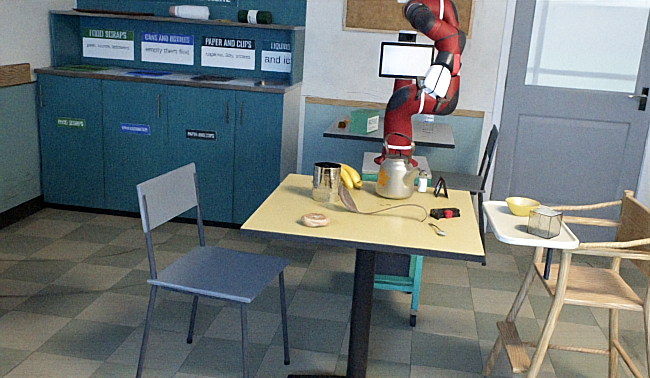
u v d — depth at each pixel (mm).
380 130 3907
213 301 3203
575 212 4397
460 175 4153
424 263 3886
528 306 3382
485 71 4256
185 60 4519
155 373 2547
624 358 2395
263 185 4091
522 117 4305
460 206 2398
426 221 2192
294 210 2218
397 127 2958
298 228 2036
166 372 2559
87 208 4401
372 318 3132
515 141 4346
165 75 4208
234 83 4013
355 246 1965
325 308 3205
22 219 4191
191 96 4019
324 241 1976
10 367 2522
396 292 3448
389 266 3076
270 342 2843
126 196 4257
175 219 4320
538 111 4270
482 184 3812
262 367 2639
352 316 2409
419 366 2725
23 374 2481
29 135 4191
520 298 2501
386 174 2411
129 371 2549
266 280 2342
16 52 3984
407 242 1973
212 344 2793
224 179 4122
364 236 2002
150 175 4193
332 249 4018
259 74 4467
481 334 3042
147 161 4172
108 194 4273
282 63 4420
